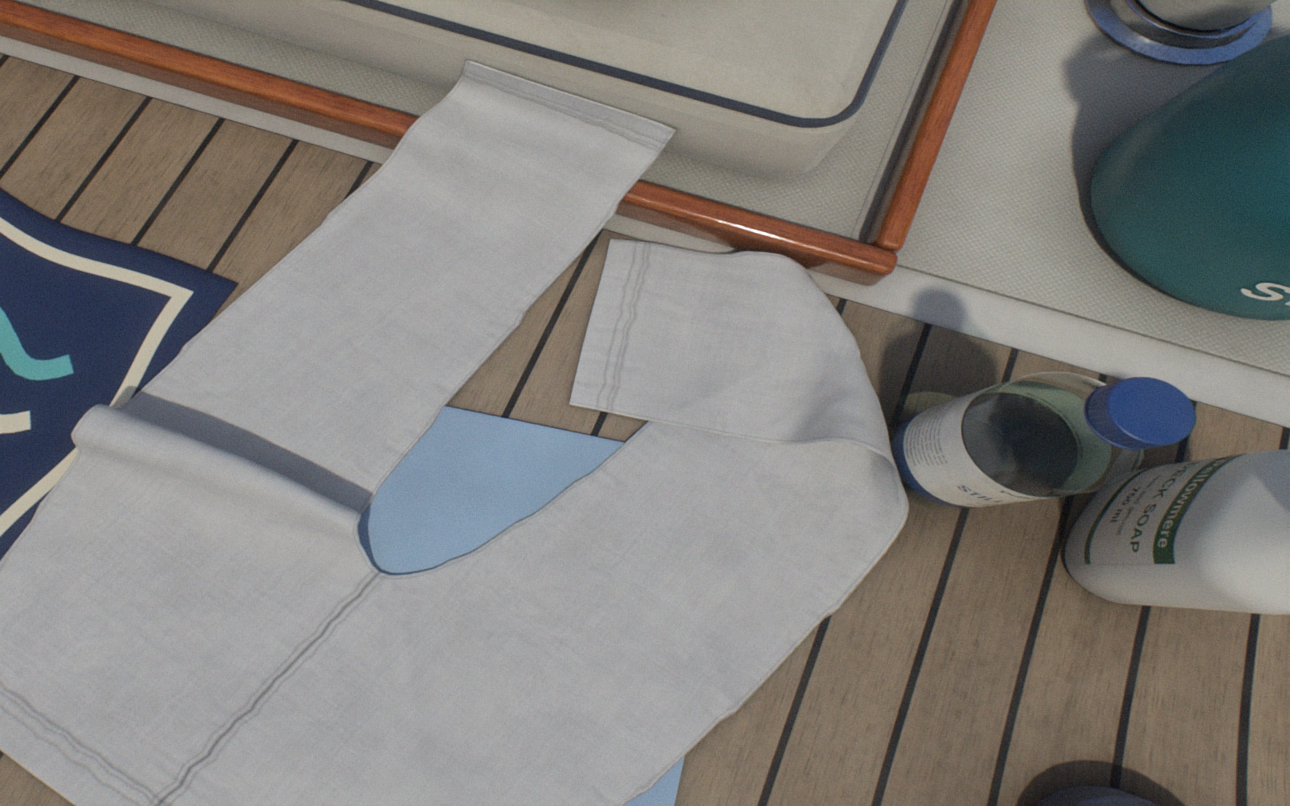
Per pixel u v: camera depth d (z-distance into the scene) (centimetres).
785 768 60.4
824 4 67.5
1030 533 65.9
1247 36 80.2
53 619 62.8
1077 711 61.9
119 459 64.5
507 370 69.5
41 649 62.1
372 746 60.1
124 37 75.5
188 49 79.2
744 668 62.2
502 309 71.0
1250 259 63.5
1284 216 59.2
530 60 67.9
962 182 75.6
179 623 62.7
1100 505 64.5
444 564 64.1
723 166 73.6
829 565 64.7
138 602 63.2
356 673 61.6
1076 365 70.8
